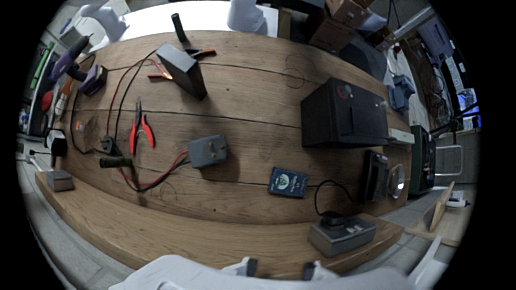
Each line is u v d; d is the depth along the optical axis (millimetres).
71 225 103
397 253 153
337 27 1048
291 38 1447
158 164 335
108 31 393
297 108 393
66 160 267
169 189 334
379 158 390
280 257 205
